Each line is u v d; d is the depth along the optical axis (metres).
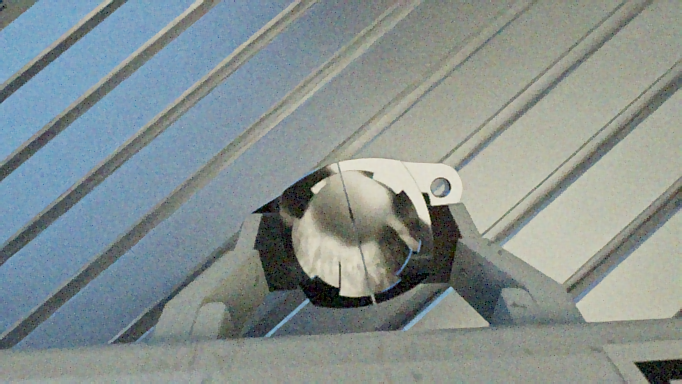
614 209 0.174
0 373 0.057
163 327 0.071
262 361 0.056
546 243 0.174
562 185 0.183
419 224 0.082
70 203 0.209
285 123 0.196
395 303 0.176
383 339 0.059
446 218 0.096
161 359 0.058
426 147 0.187
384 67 0.196
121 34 0.213
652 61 0.184
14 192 0.203
